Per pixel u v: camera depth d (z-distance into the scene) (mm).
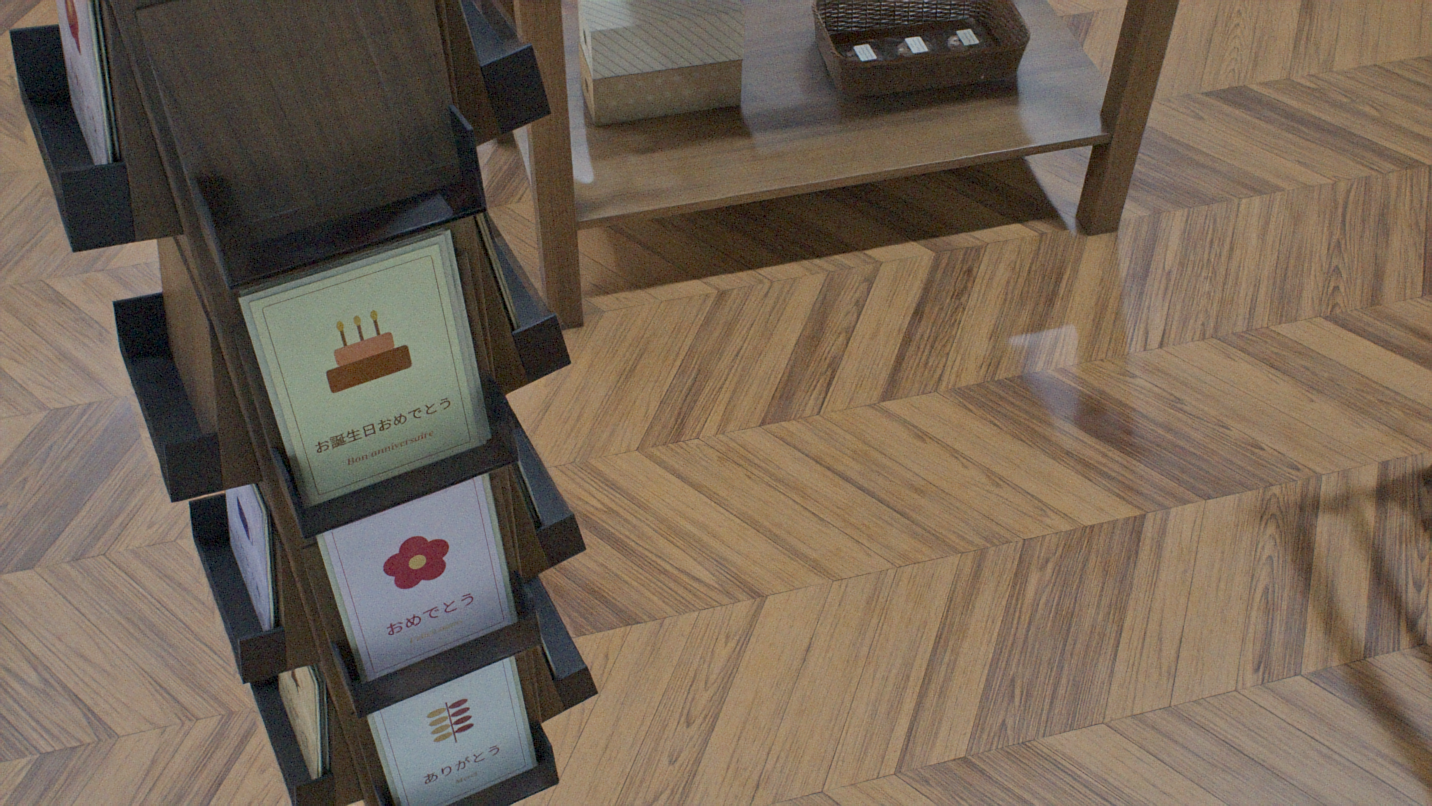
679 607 2093
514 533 1073
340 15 731
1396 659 2053
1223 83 2934
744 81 2547
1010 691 2010
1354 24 3077
